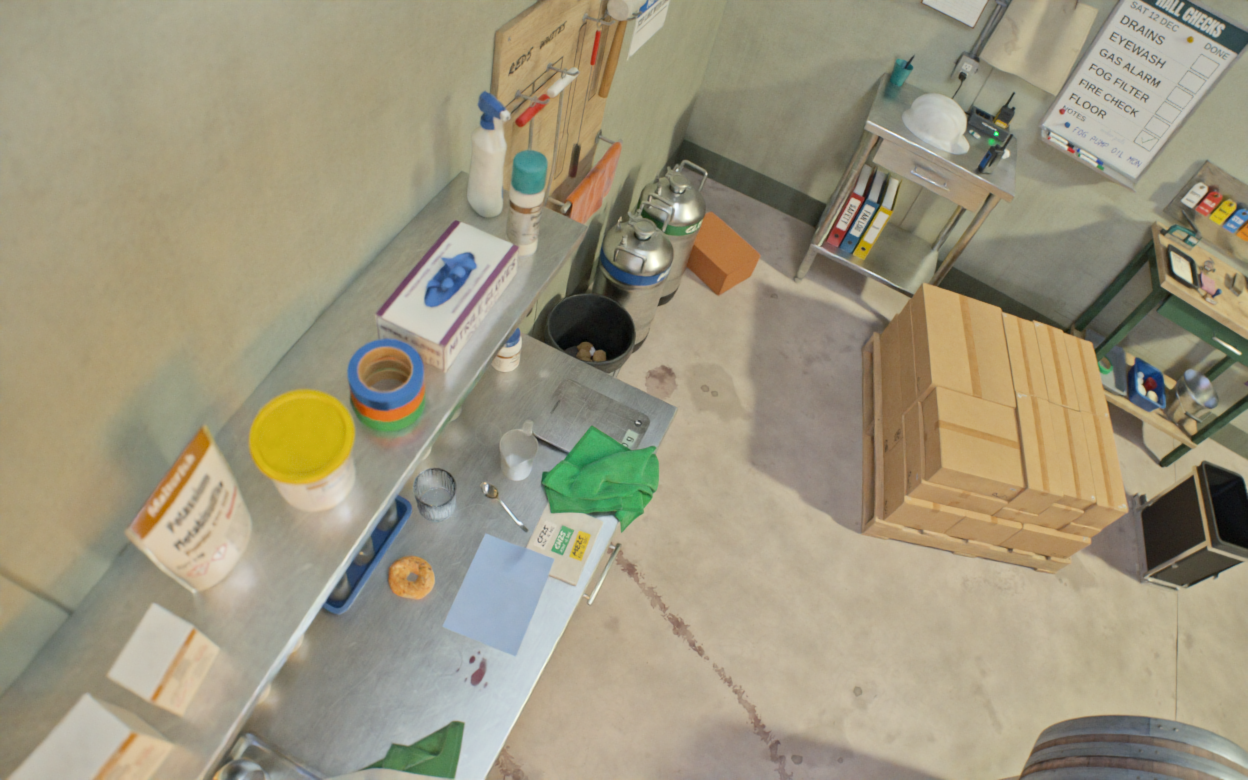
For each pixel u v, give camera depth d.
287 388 1.065
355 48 0.902
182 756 0.745
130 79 0.587
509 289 1.259
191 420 0.924
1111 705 2.412
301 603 0.892
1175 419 3.020
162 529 0.739
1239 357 2.568
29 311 0.588
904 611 2.505
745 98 3.221
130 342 0.746
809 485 2.733
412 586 1.330
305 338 1.121
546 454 1.579
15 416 0.616
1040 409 2.514
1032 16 2.367
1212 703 2.485
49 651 0.769
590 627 2.270
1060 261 3.113
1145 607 2.698
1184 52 2.233
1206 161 2.464
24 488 0.660
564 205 1.896
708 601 2.397
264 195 0.874
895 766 2.169
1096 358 2.927
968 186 2.609
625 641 2.266
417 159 1.220
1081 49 2.419
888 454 2.684
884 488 2.636
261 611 0.873
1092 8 2.266
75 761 0.615
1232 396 3.146
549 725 2.067
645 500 1.589
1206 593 2.800
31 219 0.550
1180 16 2.157
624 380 2.837
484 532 1.450
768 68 3.065
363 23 0.889
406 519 1.394
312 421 0.920
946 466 2.294
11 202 0.524
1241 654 2.647
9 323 0.571
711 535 2.539
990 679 2.403
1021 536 2.518
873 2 2.658
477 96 1.314
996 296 3.410
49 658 0.764
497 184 1.289
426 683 1.257
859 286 3.410
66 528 0.745
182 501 0.762
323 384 1.082
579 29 1.561
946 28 2.608
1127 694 2.449
